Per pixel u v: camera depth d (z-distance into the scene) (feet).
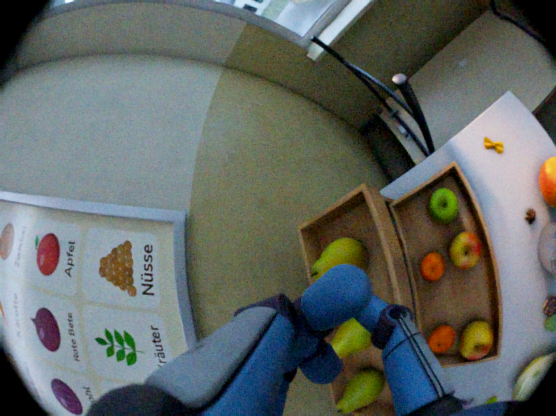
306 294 0.175
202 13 1.019
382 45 1.745
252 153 1.340
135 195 0.684
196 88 1.399
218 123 1.303
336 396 0.472
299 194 1.401
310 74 2.591
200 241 0.814
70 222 0.348
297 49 2.030
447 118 1.538
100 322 0.281
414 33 1.209
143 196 0.714
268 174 1.320
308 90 2.975
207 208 0.923
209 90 1.496
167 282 0.607
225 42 1.668
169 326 0.498
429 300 0.667
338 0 1.064
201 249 0.797
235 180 1.124
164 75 1.230
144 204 0.703
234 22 1.343
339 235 0.878
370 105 3.389
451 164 0.571
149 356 0.349
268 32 1.643
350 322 0.559
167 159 0.895
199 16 1.052
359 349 0.444
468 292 0.434
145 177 0.760
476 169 0.498
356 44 1.848
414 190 0.808
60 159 0.340
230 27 1.416
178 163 0.933
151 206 0.726
